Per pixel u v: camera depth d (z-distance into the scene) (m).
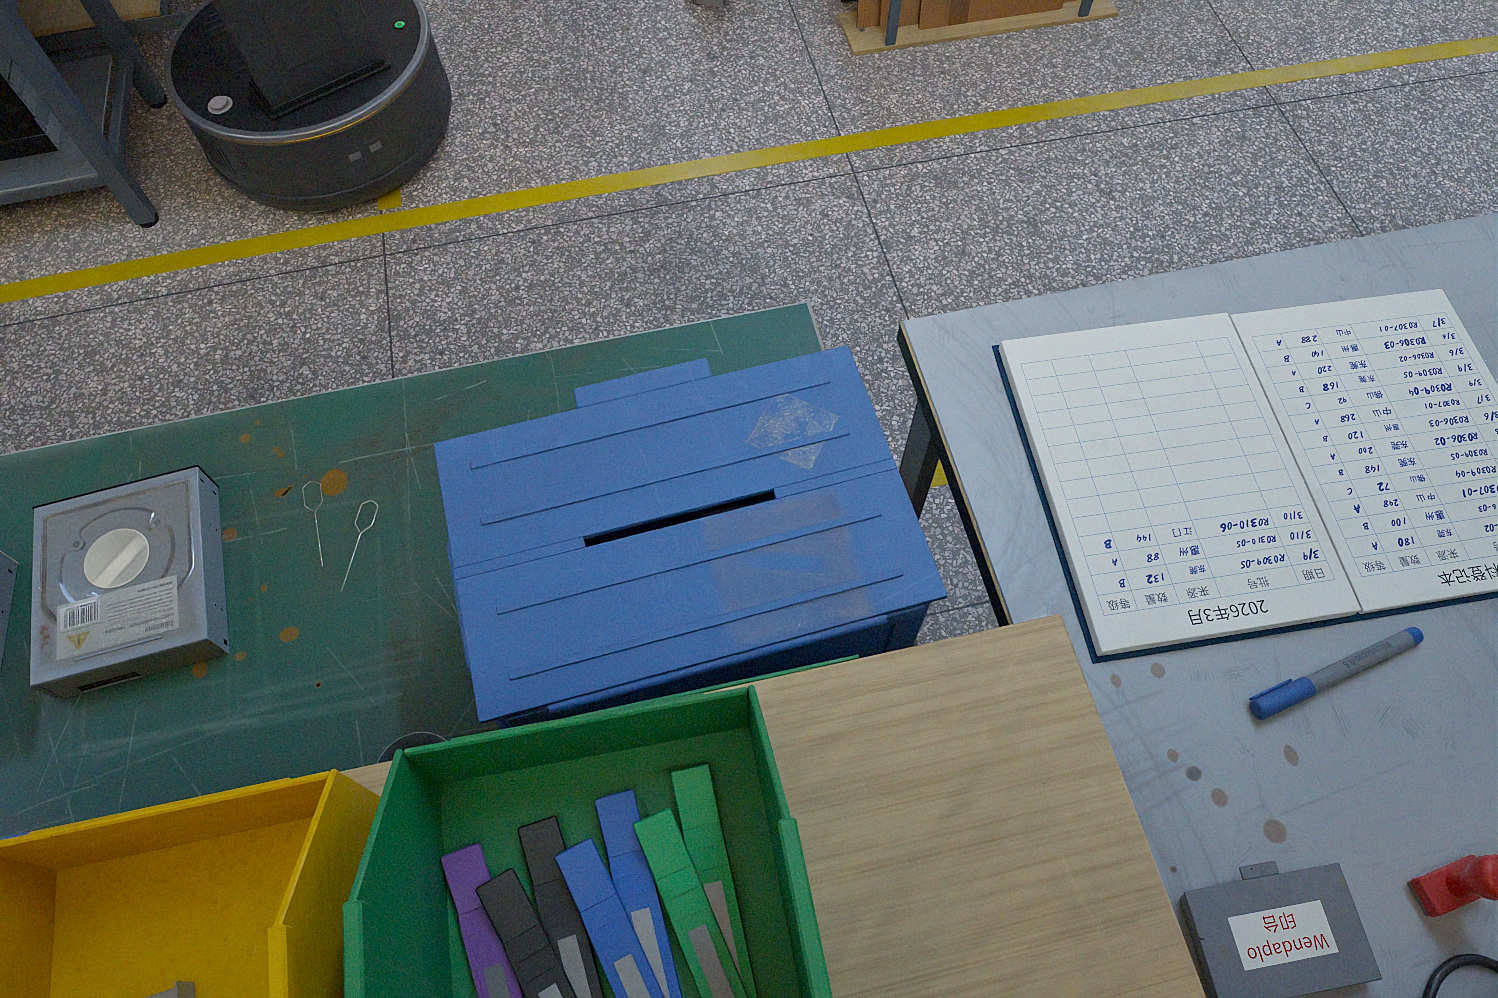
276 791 0.412
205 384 1.942
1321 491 0.746
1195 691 0.686
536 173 2.187
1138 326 0.810
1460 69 2.339
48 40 2.174
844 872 0.450
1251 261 0.857
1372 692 0.685
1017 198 2.149
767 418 0.721
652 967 0.424
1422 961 0.607
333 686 0.845
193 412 1.913
